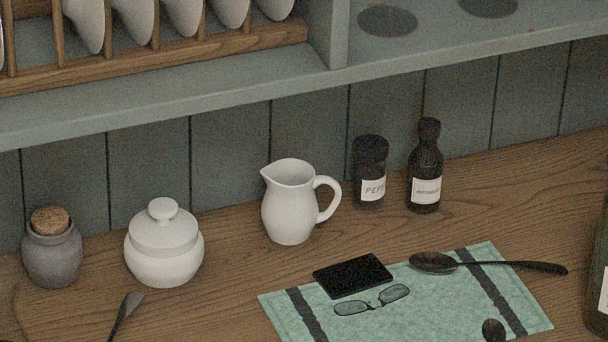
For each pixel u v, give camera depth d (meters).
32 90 1.711
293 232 2.108
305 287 2.063
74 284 2.061
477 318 2.026
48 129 1.671
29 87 1.707
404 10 1.864
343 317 2.021
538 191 2.240
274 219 2.103
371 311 2.031
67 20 1.827
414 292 2.061
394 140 2.235
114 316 2.017
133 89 1.724
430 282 2.077
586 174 2.274
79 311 2.022
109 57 1.730
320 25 1.759
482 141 2.295
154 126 2.075
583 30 1.861
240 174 2.170
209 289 2.061
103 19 1.642
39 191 2.066
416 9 1.867
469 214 2.196
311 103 2.146
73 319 2.010
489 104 2.261
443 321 2.020
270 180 2.083
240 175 2.170
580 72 2.290
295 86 1.756
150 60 1.743
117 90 1.721
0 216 2.066
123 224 2.145
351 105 2.173
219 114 2.102
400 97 2.196
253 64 1.768
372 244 2.140
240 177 2.172
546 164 2.289
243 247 2.128
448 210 2.201
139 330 1.998
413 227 2.171
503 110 2.277
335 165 2.221
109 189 2.107
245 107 2.111
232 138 2.131
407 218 2.185
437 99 2.222
